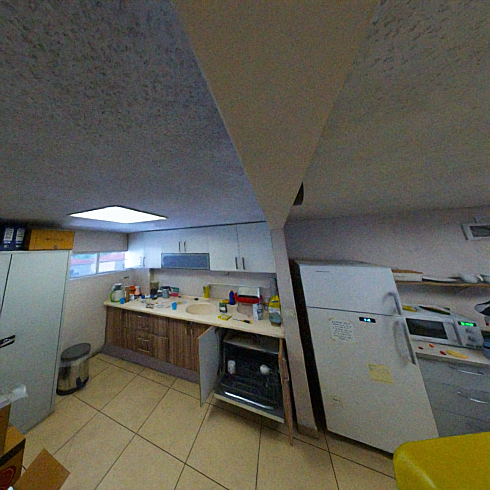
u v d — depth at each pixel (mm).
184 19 106
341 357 1266
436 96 341
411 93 332
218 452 1163
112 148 485
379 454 1127
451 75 298
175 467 1091
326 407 1253
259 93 160
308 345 1718
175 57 257
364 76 295
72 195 896
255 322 1706
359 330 1249
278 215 859
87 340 2211
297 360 1356
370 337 1218
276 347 1641
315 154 552
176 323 1970
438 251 1600
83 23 215
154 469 1084
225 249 2231
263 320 1745
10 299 1344
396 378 1132
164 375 1875
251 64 134
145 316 2163
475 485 328
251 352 1964
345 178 769
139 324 2194
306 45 122
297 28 112
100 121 380
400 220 1750
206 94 321
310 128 211
